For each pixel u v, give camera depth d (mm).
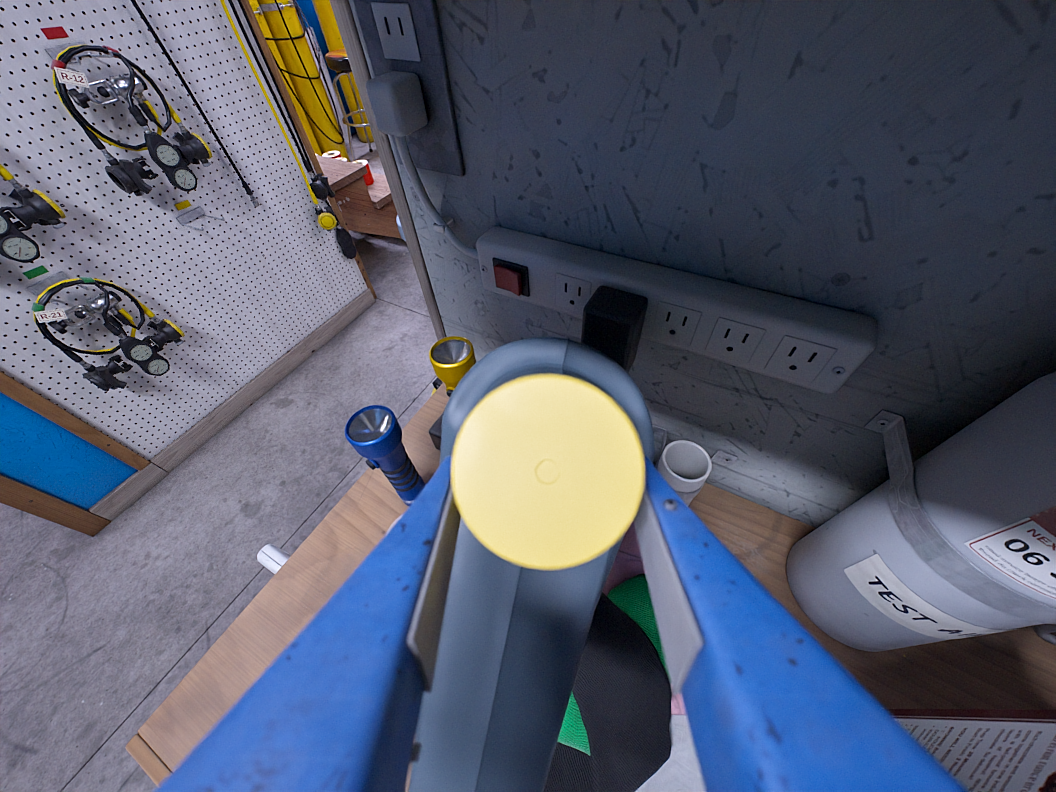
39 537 1431
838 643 380
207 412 1639
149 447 1498
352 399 1775
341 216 1872
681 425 441
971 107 185
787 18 192
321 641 65
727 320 283
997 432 223
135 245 1265
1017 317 231
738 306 277
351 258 1959
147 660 1174
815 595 372
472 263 418
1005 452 215
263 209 1558
